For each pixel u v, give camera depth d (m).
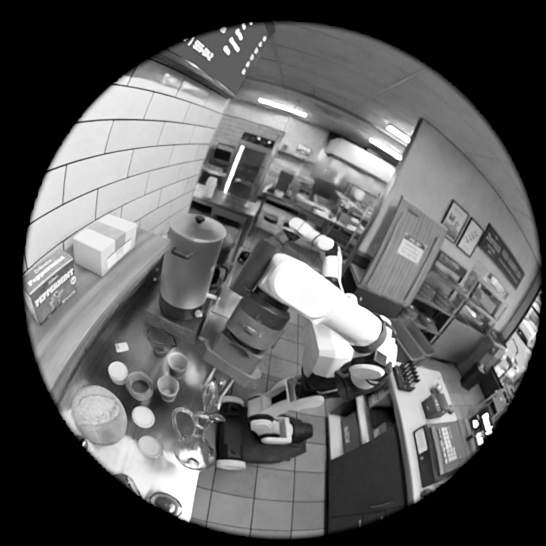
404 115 2.004
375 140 4.296
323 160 6.748
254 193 4.118
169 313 0.983
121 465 0.422
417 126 1.843
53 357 0.219
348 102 2.640
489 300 2.919
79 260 0.393
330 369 0.772
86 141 0.317
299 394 1.035
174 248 0.801
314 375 0.865
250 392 1.902
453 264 2.564
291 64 1.853
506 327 3.155
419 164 2.034
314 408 1.989
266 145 3.625
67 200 0.353
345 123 4.225
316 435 1.736
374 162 5.015
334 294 0.365
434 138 1.833
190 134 0.895
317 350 0.808
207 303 1.171
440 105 1.195
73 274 0.325
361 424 1.419
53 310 0.274
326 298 0.363
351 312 0.407
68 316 0.296
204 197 2.675
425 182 2.129
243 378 0.389
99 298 0.373
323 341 0.809
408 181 2.155
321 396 1.010
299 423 1.449
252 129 4.121
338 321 0.404
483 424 0.700
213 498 0.968
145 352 0.869
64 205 0.348
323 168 6.885
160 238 0.636
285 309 0.392
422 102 1.376
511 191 1.507
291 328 2.830
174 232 0.798
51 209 0.301
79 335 0.286
